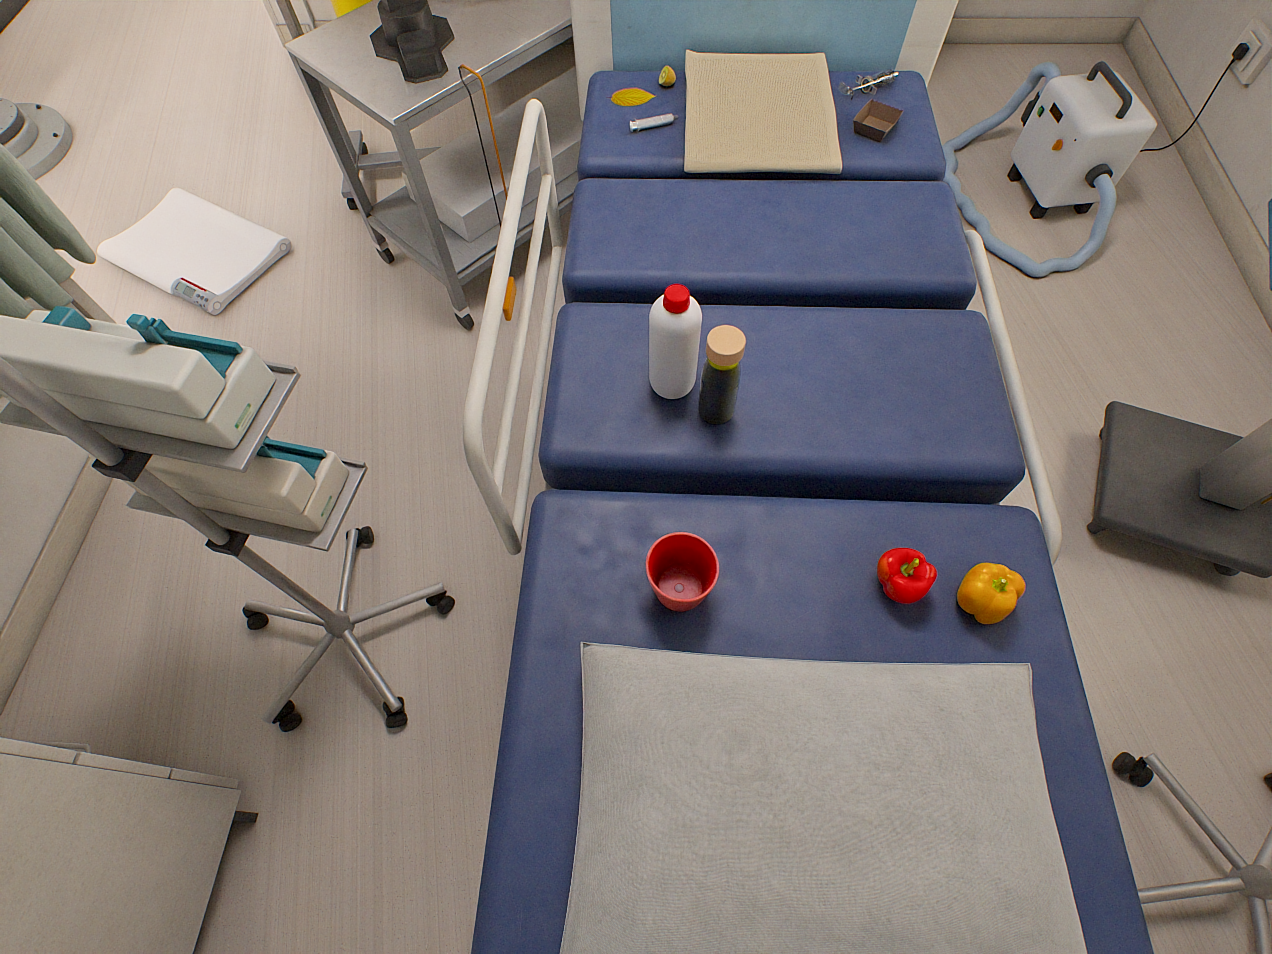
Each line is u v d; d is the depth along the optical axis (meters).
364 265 2.392
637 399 1.248
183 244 2.410
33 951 0.995
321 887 1.480
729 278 1.391
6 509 1.690
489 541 1.864
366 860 1.503
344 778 1.585
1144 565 1.770
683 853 0.774
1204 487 1.702
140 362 0.839
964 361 1.265
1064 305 2.200
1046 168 2.261
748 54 1.722
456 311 2.163
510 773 0.950
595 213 1.491
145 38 3.151
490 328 1.024
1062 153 2.180
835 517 1.120
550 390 1.277
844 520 1.117
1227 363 2.069
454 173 2.123
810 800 0.789
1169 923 1.399
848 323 1.318
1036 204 2.360
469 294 2.309
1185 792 1.428
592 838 0.815
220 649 1.743
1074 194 2.272
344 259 2.410
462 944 1.422
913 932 0.727
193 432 0.917
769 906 0.745
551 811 0.924
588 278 1.409
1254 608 1.706
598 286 1.413
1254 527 1.673
